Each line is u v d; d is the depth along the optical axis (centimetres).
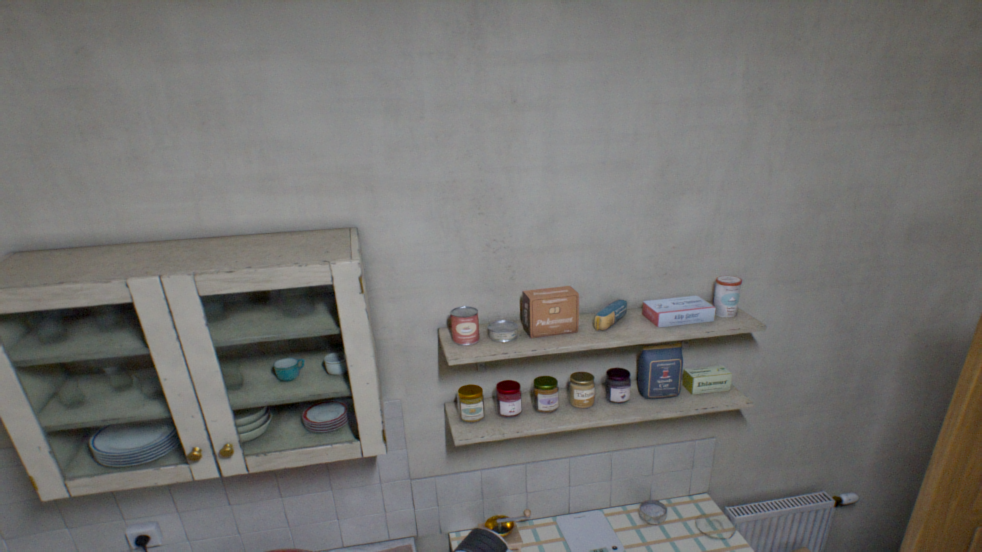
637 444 230.6
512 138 171.3
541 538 227.8
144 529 201.0
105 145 153.3
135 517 202.6
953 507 160.4
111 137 152.8
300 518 215.5
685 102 176.2
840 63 179.7
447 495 223.5
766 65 175.8
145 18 143.2
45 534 198.9
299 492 210.5
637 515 237.5
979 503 161.2
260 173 163.1
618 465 232.8
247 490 206.2
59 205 157.4
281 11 147.7
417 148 167.7
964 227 214.5
